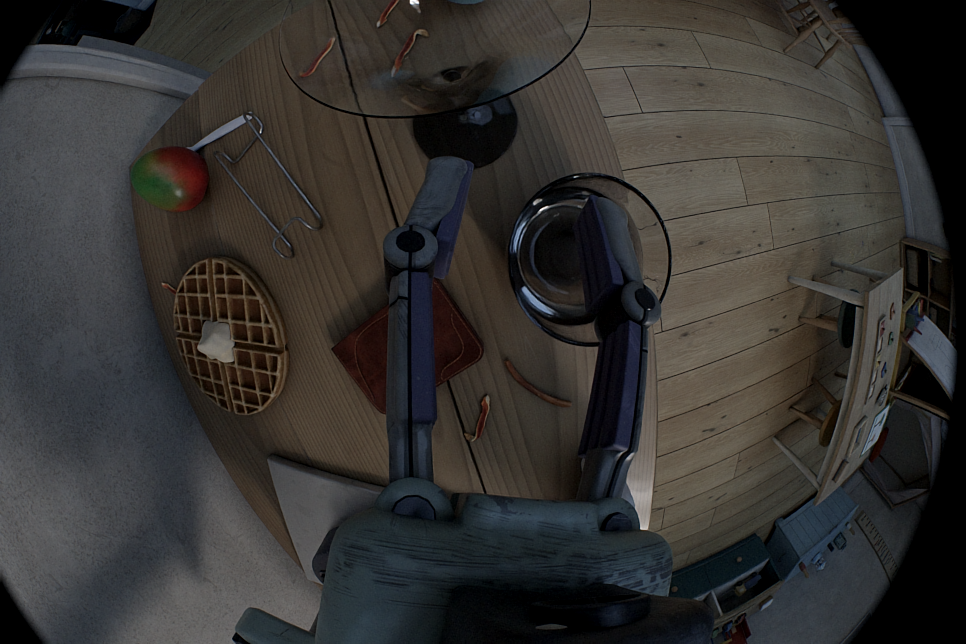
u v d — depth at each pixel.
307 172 0.235
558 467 0.281
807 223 0.697
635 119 0.776
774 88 0.541
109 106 0.194
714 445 1.050
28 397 0.108
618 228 0.079
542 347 0.250
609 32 0.677
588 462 0.057
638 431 0.052
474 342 0.242
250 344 0.281
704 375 0.978
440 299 0.239
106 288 0.244
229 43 0.824
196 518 0.298
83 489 0.152
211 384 0.306
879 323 0.311
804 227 0.708
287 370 0.289
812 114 0.493
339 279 0.258
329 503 0.325
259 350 0.275
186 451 0.326
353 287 0.259
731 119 0.677
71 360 0.181
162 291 0.297
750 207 0.766
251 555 0.358
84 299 0.208
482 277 0.241
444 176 0.078
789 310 0.827
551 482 0.287
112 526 0.170
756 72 0.548
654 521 1.208
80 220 0.194
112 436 0.219
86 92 0.134
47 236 0.142
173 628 0.165
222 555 0.309
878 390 0.359
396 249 0.064
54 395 0.148
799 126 0.559
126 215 0.275
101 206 0.228
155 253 0.284
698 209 0.821
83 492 0.150
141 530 0.208
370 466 0.313
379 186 0.232
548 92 0.191
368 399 0.288
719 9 0.467
